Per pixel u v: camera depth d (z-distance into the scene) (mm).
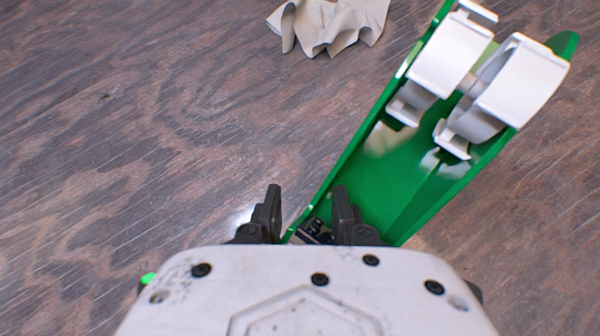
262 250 94
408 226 161
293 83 408
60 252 354
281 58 427
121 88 442
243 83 418
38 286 341
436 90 116
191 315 72
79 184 387
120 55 468
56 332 319
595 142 329
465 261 299
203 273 85
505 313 278
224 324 69
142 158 390
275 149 372
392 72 396
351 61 411
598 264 284
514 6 414
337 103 387
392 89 135
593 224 298
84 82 455
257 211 154
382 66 401
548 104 352
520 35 130
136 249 344
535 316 274
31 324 326
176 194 365
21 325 327
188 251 95
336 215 148
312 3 406
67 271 344
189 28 473
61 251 354
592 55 370
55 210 376
